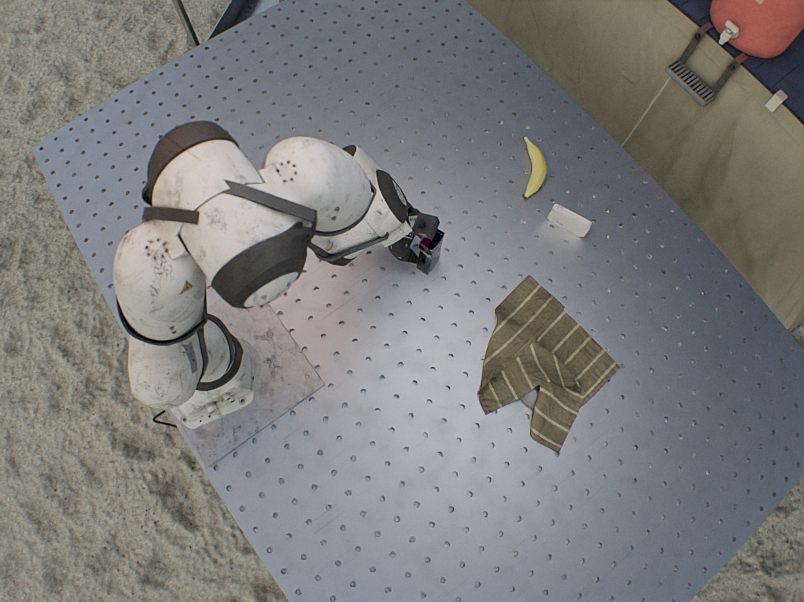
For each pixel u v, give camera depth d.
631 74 1.697
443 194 1.274
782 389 1.141
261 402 1.099
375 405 1.113
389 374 1.135
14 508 1.737
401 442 1.090
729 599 1.671
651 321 1.180
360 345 1.154
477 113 1.353
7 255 2.058
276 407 1.096
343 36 1.434
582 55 1.828
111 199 1.262
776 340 1.168
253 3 2.227
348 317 1.173
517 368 1.130
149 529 1.736
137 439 1.834
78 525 1.729
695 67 1.481
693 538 1.027
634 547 1.023
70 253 2.063
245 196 0.522
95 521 1.737
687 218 1.267
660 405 1.118
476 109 1.357
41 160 1.300
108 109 1.352
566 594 0.995
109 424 1.848
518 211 1.263
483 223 1.251
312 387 1.111
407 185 1.281
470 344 1.168
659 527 1.036
